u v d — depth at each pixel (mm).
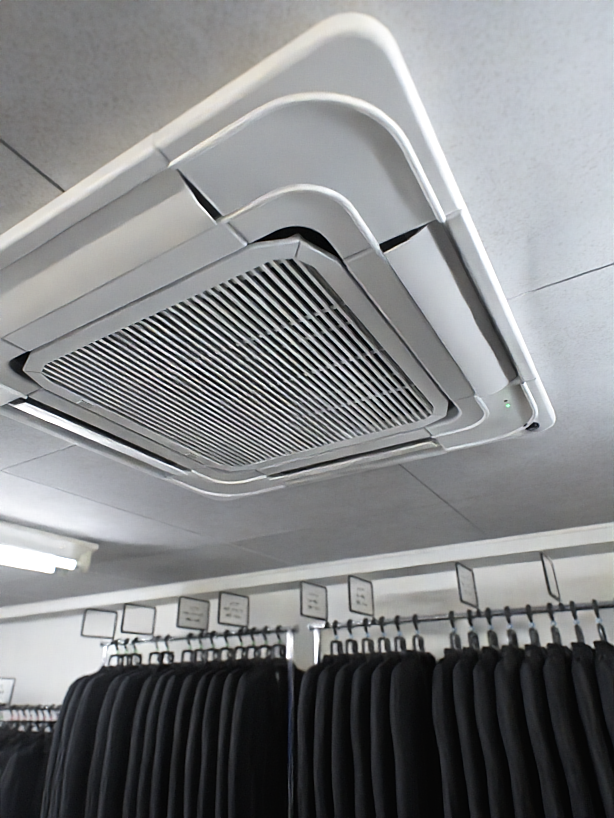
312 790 1865
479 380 984
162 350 904
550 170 636
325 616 2364
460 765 1723
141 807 2153
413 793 1721
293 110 532
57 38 502
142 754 2296
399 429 1189
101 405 1075
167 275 740
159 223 648
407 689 1870
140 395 1045
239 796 1982
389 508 1812
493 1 480
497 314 827
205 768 2075
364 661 2116
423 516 1900
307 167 590
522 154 617
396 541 2215
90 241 685
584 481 1598
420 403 1109
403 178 605
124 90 546
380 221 660
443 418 1168
